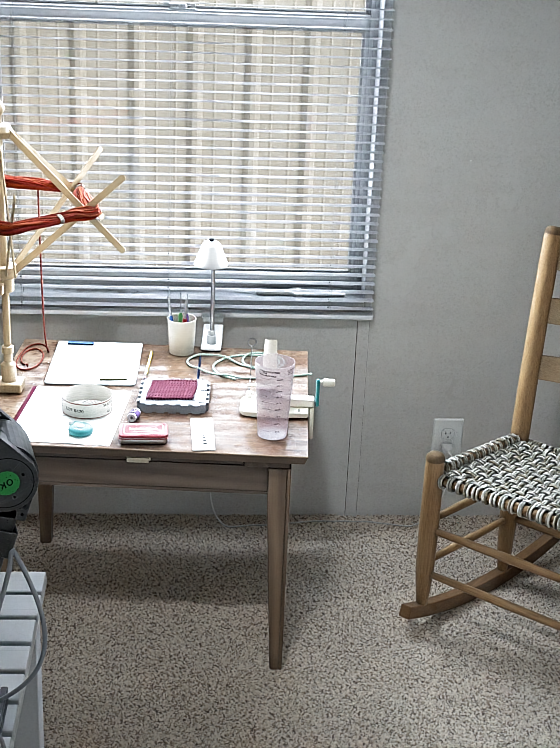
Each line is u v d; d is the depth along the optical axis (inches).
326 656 109.01
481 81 116.77
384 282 123.55
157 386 107.45
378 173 119.26
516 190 120.89
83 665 106.76
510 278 124.20
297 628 113.09
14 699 56.80
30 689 67.30
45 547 124.28
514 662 109.78
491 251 123.03
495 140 118.93
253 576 120.87
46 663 106.67
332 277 125.49
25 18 115.05
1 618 62.96
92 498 130.41
